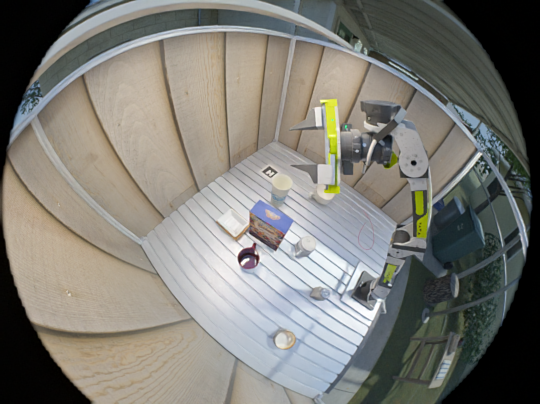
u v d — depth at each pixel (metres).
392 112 0.172
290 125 0.933
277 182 0.720
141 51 0.194
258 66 0.538
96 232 0.264
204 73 0.398
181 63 0.313
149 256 0.556
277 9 0.130
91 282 0.142
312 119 0.269
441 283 0.932
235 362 0.349
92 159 0.256
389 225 0.779
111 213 0.396
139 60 0.210
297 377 0.349
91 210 0.290
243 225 0.671
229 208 0.740
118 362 0.067
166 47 0.239
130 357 0.096
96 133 0.233
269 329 0.467
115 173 0.351
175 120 0.440
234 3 0.091
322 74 0.591
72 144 0.176
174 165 0.554
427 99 0.330
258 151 0.996
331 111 0.257
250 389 0.225
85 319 0.073
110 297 0.170
